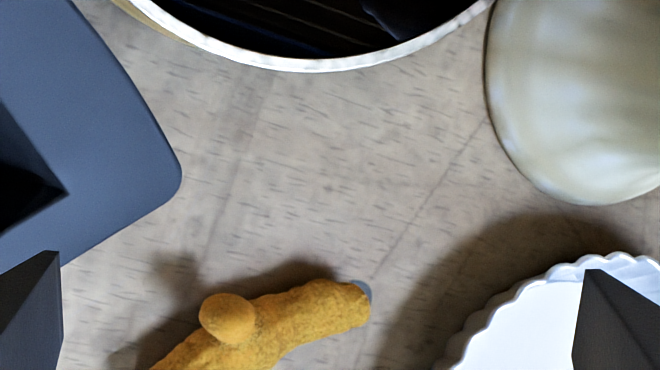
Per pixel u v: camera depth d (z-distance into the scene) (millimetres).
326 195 392
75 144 294
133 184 300
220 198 380
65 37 283
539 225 423
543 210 422
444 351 421
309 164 387
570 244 429
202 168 375
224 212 381
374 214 399
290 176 386
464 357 399
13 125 295
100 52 285
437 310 416
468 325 417
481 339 423
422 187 403
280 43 349
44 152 295
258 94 376
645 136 382
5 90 288
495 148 410
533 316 429
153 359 384
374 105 390
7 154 309
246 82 374
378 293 407
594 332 149
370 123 391
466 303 420
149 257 376
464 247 414
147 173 299
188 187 375
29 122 291
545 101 396
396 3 358
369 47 359
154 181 300
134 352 382
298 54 352
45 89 288
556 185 413
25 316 145
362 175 395
